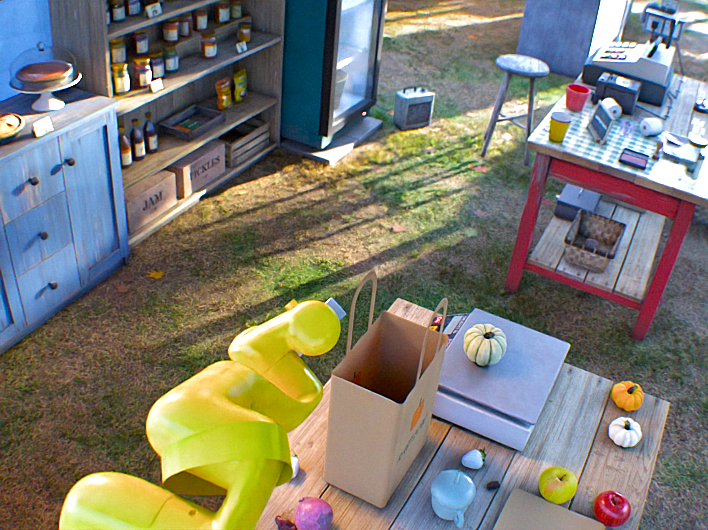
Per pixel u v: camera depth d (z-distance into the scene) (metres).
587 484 1.444
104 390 2.548
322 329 0.952
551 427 1.573
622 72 3.313
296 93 3.993
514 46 6.263
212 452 0.668
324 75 3.862
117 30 2.707
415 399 1.273
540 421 1.586
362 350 1.354
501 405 1.476
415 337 1.386
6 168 2.337
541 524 1.334
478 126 4.702
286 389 0.939
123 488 0.642
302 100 3.997
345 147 4.211
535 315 3.105
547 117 3.023
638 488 1.439
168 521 0.625
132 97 2.999
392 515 1.354
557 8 5.473
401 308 1.881
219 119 3.628
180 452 0.676
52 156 2.519
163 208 3.439
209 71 3.333
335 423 1.300
